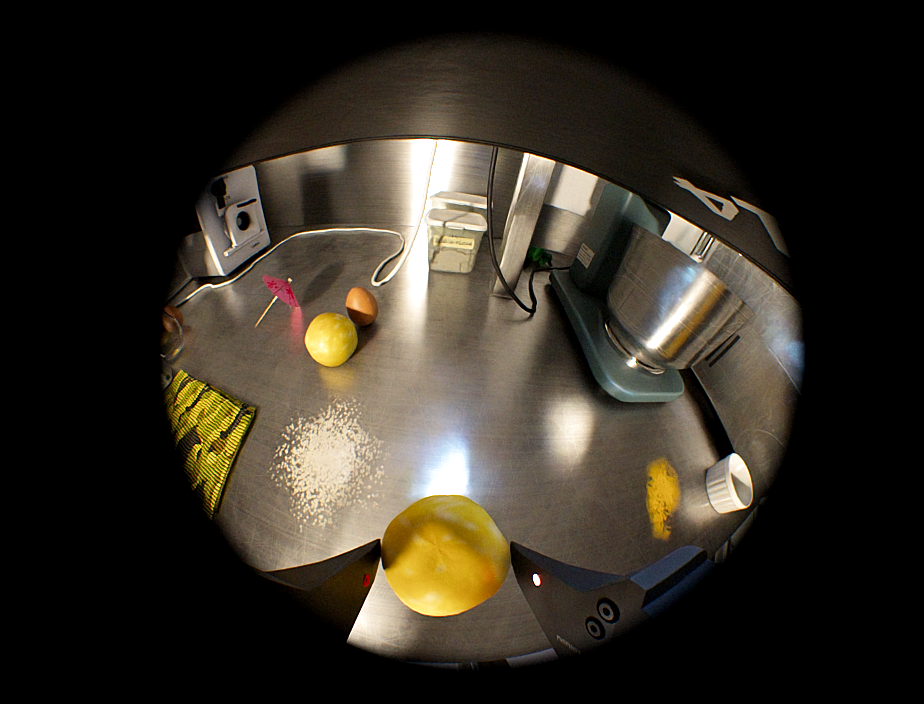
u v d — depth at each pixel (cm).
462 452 18.7
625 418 24.6
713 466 18.7
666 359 20.9
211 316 20.6
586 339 29.8
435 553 5.8
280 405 16.7
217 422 11.9
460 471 17.4
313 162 38.9
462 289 37.7
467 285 39.0
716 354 27.5
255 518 8.8
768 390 15.8
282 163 35.6
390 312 30.0
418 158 44.3
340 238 47.0
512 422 21.9
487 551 6.3
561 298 39.0
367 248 44.1
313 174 41.7
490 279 42.4
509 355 28.6
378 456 16.7
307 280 32.0
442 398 22.3
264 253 37.5
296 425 16.1
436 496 8.9
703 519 14.2
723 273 25.4
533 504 16.2
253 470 11.5
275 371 19.0
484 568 5.7
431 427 19.8
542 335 33.0
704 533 12.8
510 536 14.0
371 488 14.6
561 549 13.4
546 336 33.1
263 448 13.2
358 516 12.7
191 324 17.9
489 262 48.4
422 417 20.3
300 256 38.0
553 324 35.8
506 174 48.7
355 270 36.5
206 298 22.7
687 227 55.4
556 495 17.0
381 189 49.8
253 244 33.2
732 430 21.4
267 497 10.6
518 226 29.2
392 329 27.7
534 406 23.8
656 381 25.8
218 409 12.7
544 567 5.3
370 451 16.8
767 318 16.7
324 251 40.8
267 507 10.0
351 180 46.1
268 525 9.0
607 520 15.3
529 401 24.1
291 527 9.9
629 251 22.1
